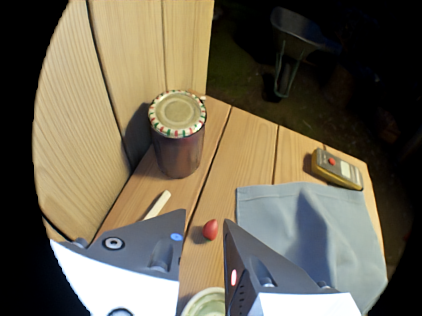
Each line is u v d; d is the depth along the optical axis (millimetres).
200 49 491
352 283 251
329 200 354
